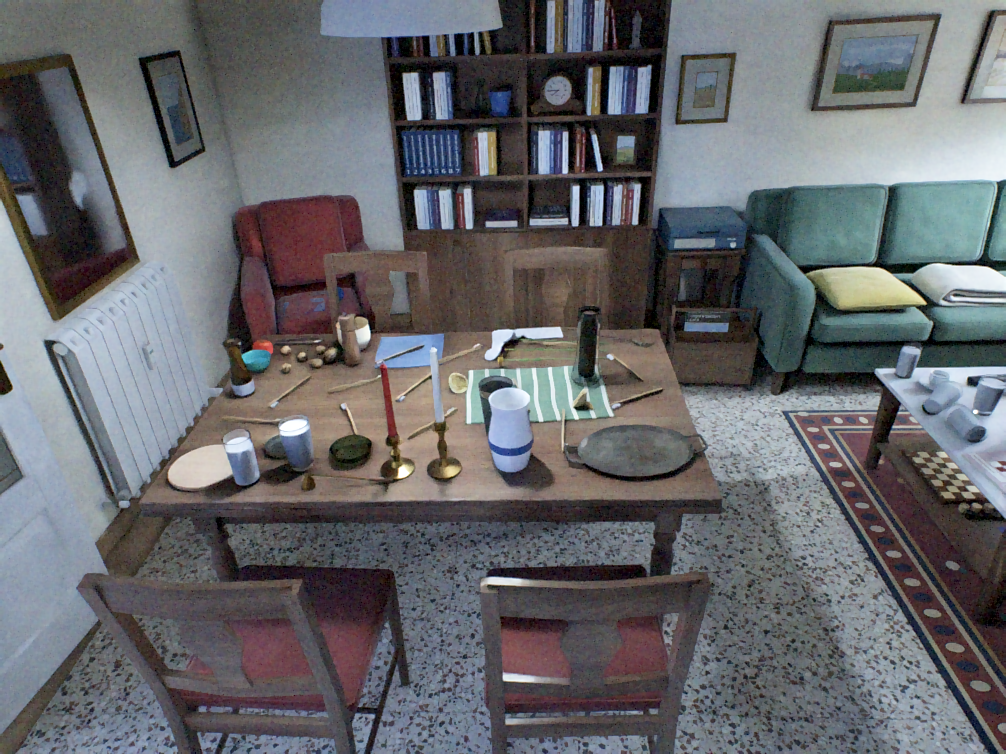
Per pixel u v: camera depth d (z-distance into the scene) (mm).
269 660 1598
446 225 3573
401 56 3198
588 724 1485
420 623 2248
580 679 1355
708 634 2178
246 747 1909
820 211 3493
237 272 3737
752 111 3509
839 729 1903
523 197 3740
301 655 1612
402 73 3439
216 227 3498
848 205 3485
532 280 3664
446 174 3454
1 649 1949
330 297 2723
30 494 2001
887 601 2274
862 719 1926
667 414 1905
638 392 2009
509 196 3739
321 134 3625
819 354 3218
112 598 1247
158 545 2606
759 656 2105
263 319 3216
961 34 3316
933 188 3460
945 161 3613
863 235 3538
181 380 2934
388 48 3166
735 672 2060
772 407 3287
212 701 1533
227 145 3645
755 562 2434
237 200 3754
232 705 1533
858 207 3489
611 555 2482
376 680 2072
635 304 3719
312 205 3512
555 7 3048
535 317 3776
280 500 1639
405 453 1785
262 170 3732
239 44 3419
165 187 3020
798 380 3493
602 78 3424
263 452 1810
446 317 3792
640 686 1393
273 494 1659
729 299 3597
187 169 3216
